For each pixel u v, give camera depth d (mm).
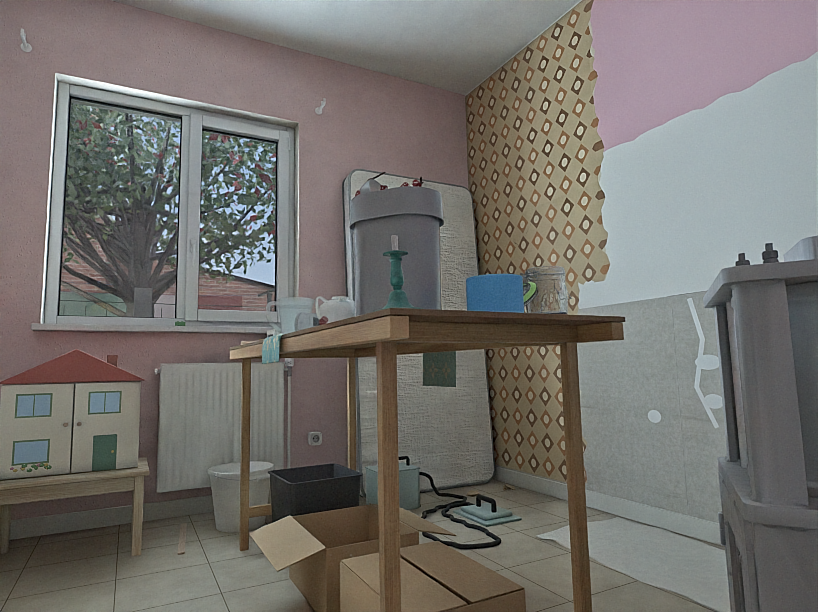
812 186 1776
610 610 1494
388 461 944
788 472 766
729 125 2033
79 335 2456
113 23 2674
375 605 1168
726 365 1108
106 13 2664
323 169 3127
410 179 3265
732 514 928
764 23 1931
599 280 2572
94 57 2616
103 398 2079
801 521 740
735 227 1999
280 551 1519
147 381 2567
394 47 3126
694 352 2127
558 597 1585
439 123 3563
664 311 2253
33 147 2453
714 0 2104
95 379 2069
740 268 801
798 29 1831
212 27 2910
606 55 2583
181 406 2547
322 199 3103
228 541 2168
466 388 3177
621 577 1723
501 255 3264
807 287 818
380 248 1184
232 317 2849
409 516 1832
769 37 1914
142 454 2523
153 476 2534
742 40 2000
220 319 2819
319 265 3048
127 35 2699
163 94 2750
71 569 1893
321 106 3085
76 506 2378
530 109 3070
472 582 1209
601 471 2521
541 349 2917
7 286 2349
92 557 2012
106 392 2086
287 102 3067
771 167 1893
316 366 2973
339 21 2882
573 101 2768
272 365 2771
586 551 1137
